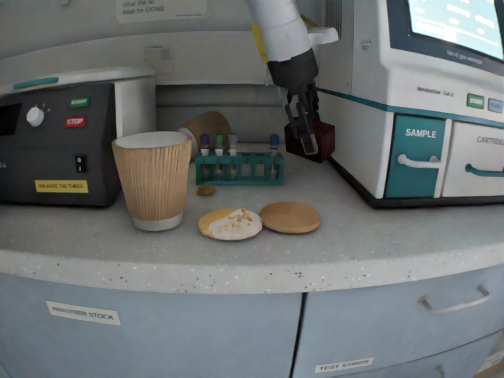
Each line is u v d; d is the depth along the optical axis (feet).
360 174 1.708
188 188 1.786
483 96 1.350
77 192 1.411
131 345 1.304
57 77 1.417
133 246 1.179
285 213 1.438
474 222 1.393
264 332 1.299
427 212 1.523
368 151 1.594
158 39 2.463
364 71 1.588
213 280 1.107
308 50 1.449
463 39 1.372
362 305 1.284
